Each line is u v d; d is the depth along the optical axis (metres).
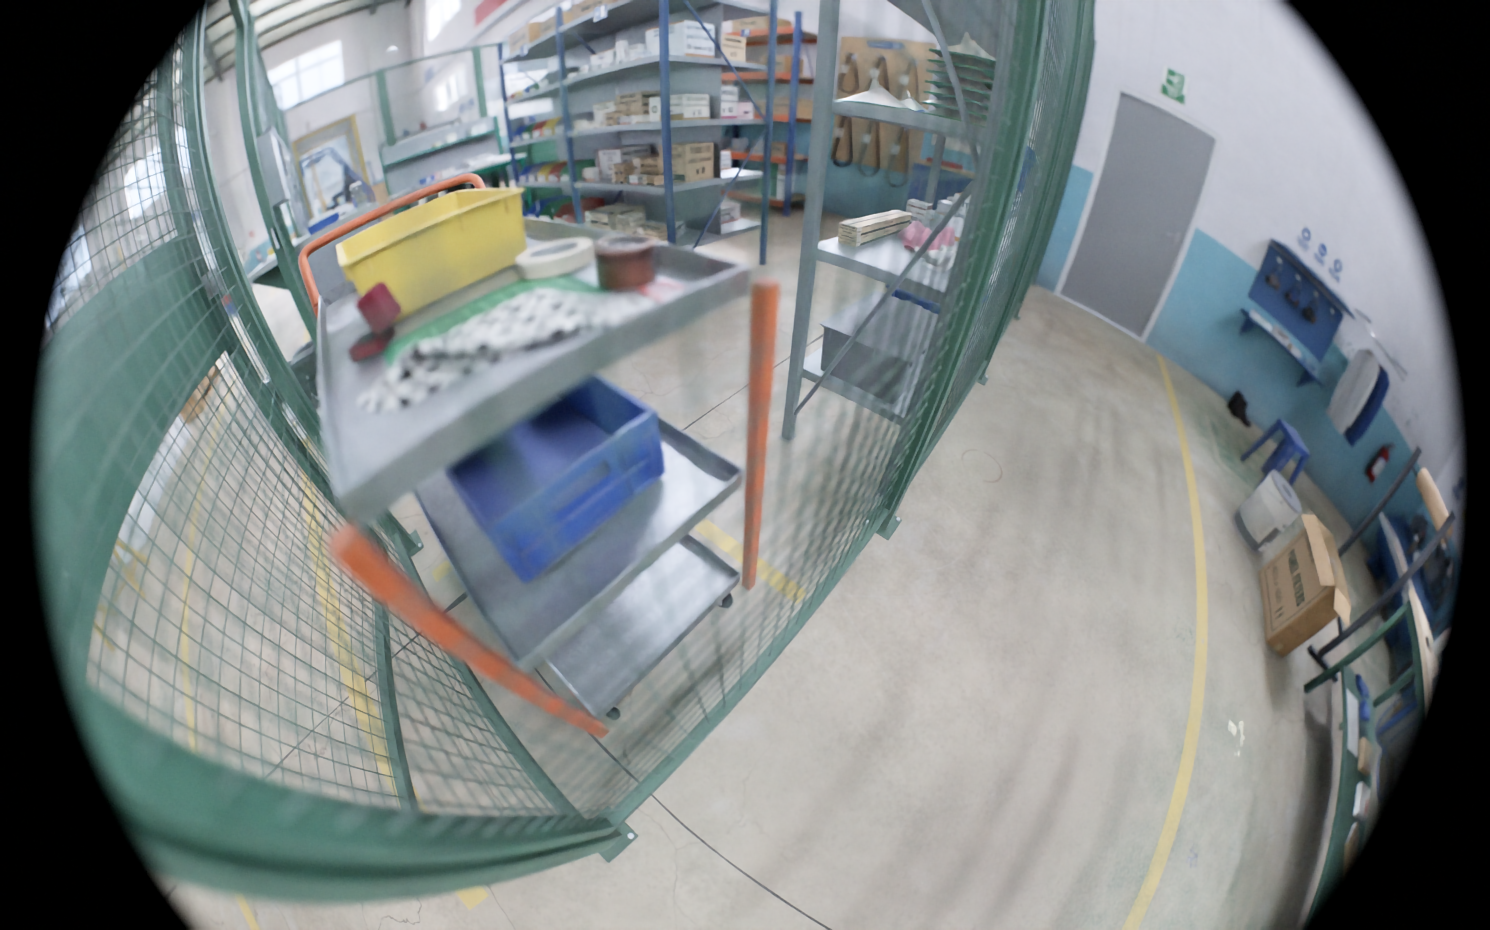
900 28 2.258
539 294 0.452
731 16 1.532
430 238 0.426
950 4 0.546
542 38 1.523
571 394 0.788
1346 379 0.910
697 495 0.697
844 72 2.802
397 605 0.255
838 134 3.304
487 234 0.494
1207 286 1.899
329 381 0.346
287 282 0.965
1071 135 1.470
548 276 0.504
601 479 0.599
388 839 0.148
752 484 0.705
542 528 0.174
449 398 0.327
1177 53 0.866
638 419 0.596
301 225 1.394
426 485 0.690
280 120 1.207
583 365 0.154
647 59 1.354
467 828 0.234
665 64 1.339
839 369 1.264
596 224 2.394
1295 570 0.773
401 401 0.321
